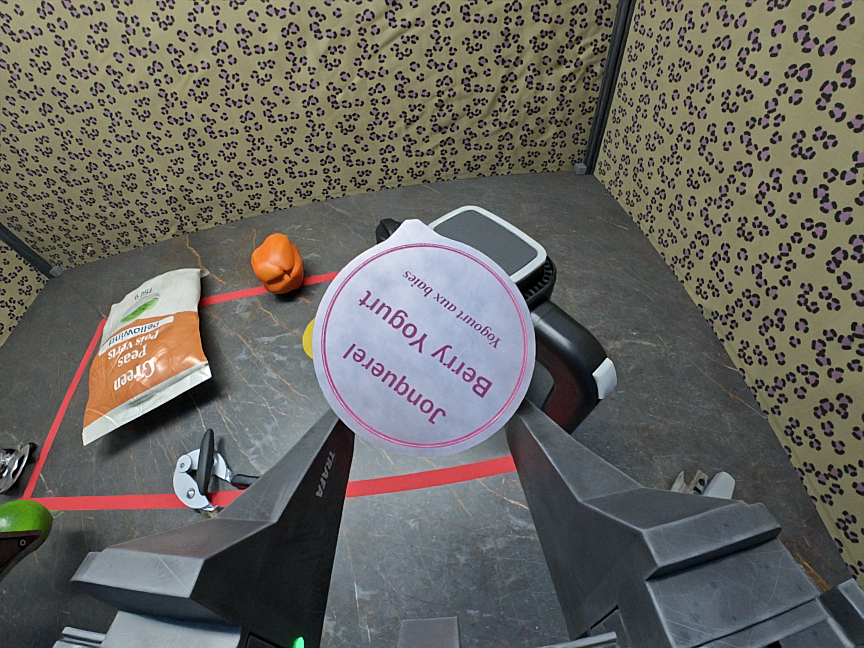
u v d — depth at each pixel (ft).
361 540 0.908
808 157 0.739
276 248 1.352
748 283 1.068
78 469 1.000
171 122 1.353
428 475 1.026
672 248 1.479
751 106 0.874
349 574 0.847
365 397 0.286
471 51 1.413
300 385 1.230
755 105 0.858
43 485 0.950
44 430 1.096
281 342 1.352
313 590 0.238
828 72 0.614
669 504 0.168
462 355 0.309
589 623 0.195
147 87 1.189
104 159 1.375
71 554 0.812
